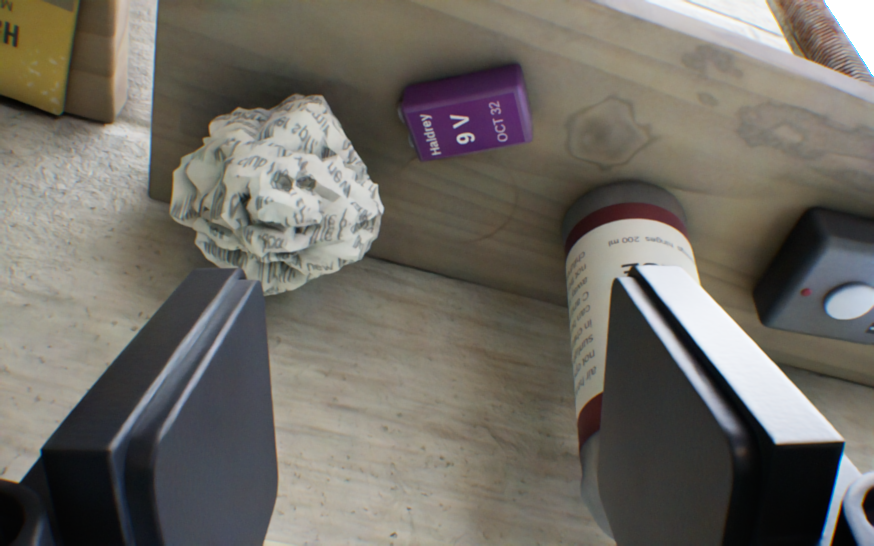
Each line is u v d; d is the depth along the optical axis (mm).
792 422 53
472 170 315
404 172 319
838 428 377
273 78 290
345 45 278
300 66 285
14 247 301
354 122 302
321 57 282
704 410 58
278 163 250
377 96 293
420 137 284
